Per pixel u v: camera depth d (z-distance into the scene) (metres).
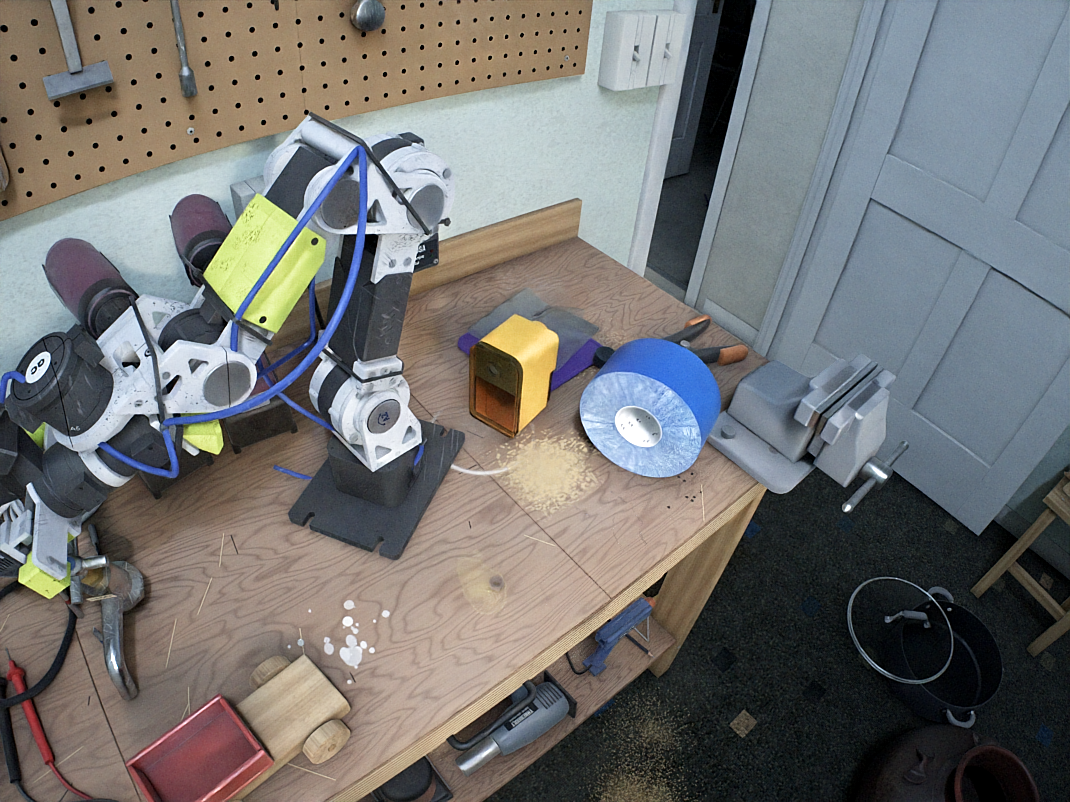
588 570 0.631
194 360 0.414
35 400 0.337
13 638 0.500
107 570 0.477
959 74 1.367
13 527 0.380
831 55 1.711
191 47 0.537
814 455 0.729
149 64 0.520
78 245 0.542
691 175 3.602
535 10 0.771
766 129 2.000
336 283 0.536
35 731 0.435
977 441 1.732
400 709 0.514
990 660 1.442
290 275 0.431
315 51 0.626
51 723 0.452
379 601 0.587
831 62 1.722
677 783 1.277
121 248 0.626
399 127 0.778
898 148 1.591
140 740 0.459
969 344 1.649
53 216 0.553
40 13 0.428
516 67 0.810
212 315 0.437
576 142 0.998
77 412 0.363
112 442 0.403
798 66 1.810
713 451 0.763
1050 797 1.220
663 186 3.445
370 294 0.507
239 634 0.545
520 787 1.253
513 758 1.119
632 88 0.949
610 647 1.213
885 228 1.724
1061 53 1.145
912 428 1.890
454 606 0.591
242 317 0.420
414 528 0.645
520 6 0.753
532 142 0.938
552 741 1.149
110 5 0.463
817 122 1.850
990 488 1.731
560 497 0.696
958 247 1.569
